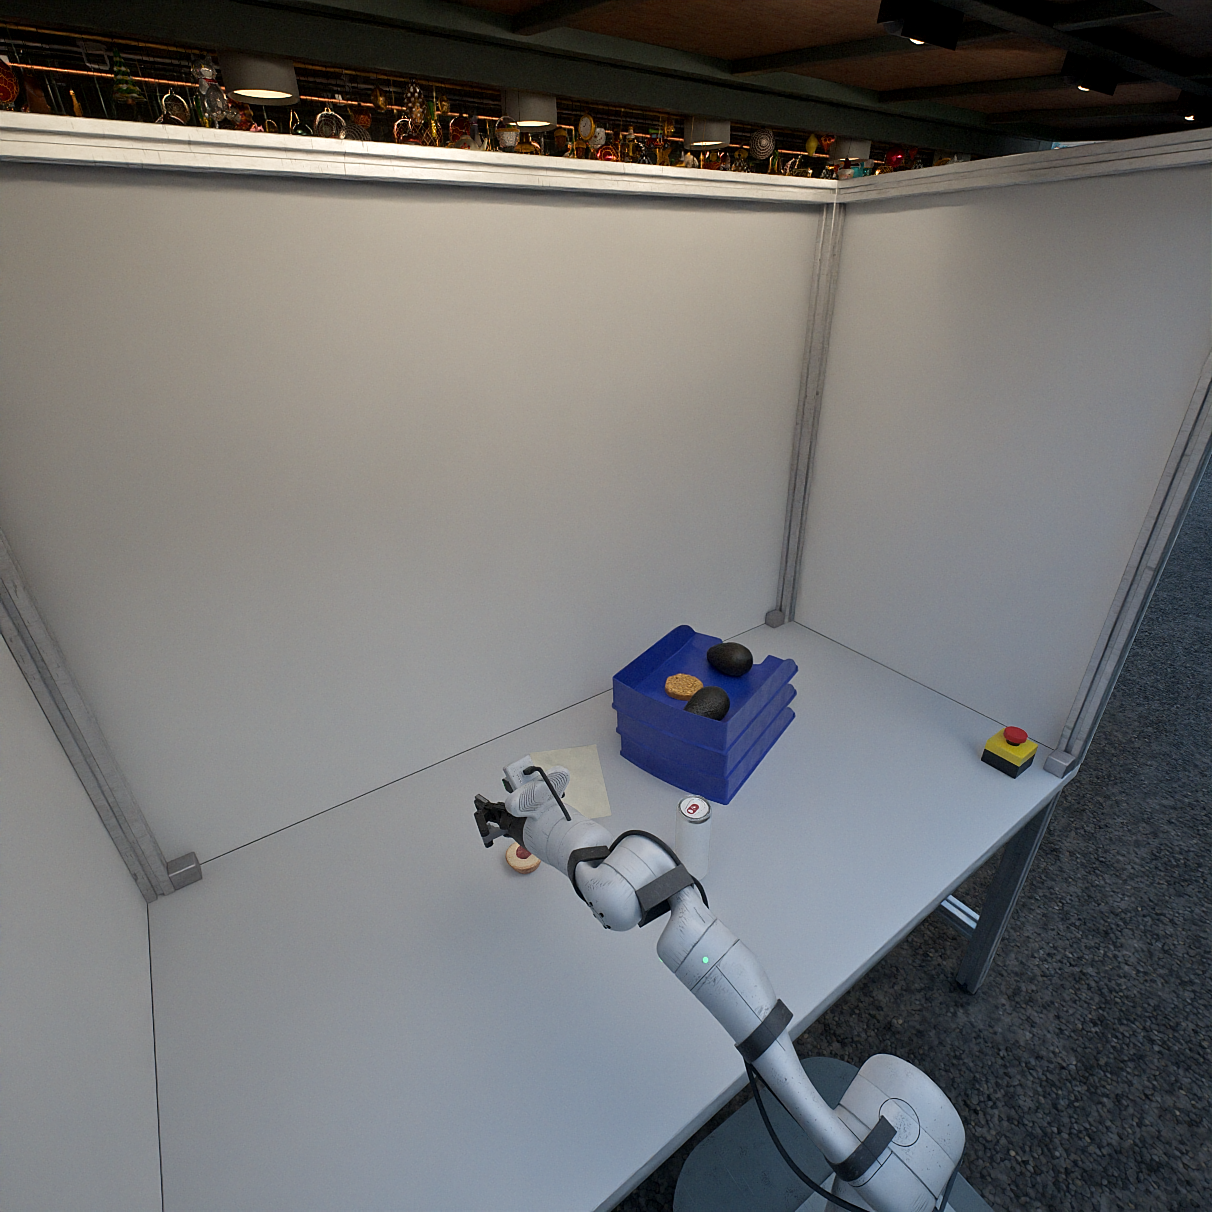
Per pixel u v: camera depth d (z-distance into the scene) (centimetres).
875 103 171.0
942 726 139.5
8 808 65.6
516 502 120.4
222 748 105.5
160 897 104.9
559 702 146.4
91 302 76.6
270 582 100.2
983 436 126.0
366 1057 82.7
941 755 131.3
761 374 144.9
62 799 81.8
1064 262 107.5
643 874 66.8
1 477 77.7
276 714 108.7
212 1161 73.3
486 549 120.5
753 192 120.7
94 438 81.4
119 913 88.8
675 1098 77.9
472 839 114.3
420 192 92.3
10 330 73.5
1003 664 135.7
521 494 120.4
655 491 139.5
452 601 120.4
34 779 74.9
